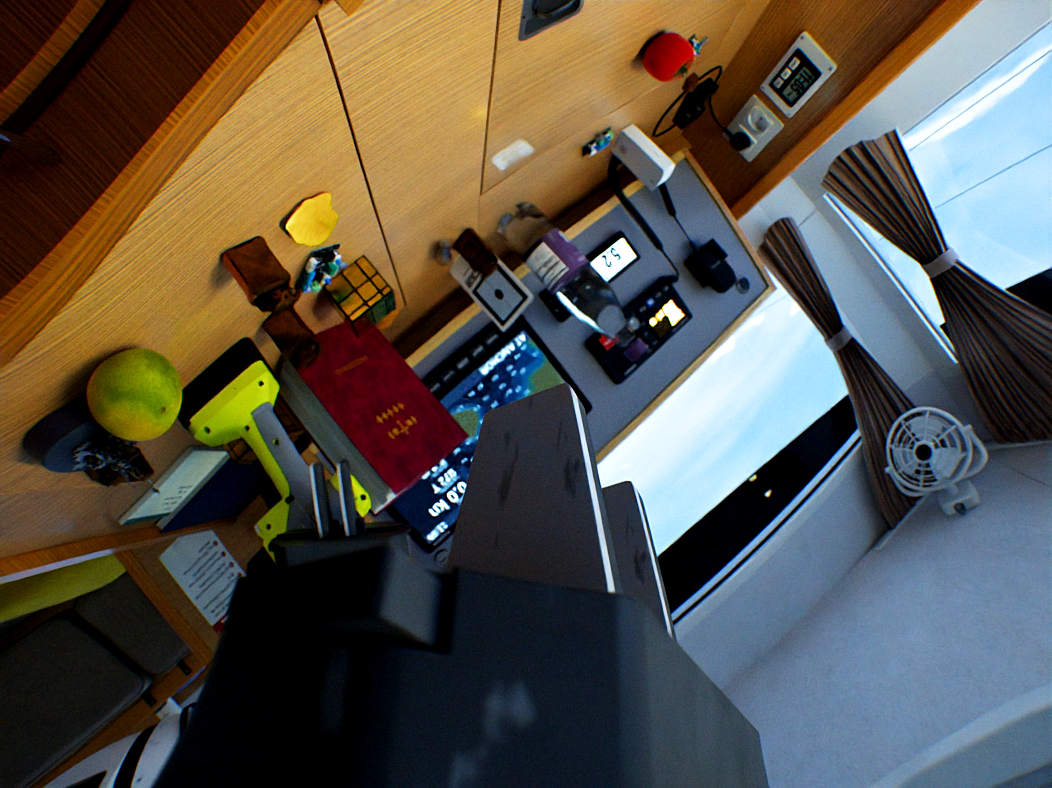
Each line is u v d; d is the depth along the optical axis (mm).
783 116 828
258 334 507
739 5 624
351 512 424
